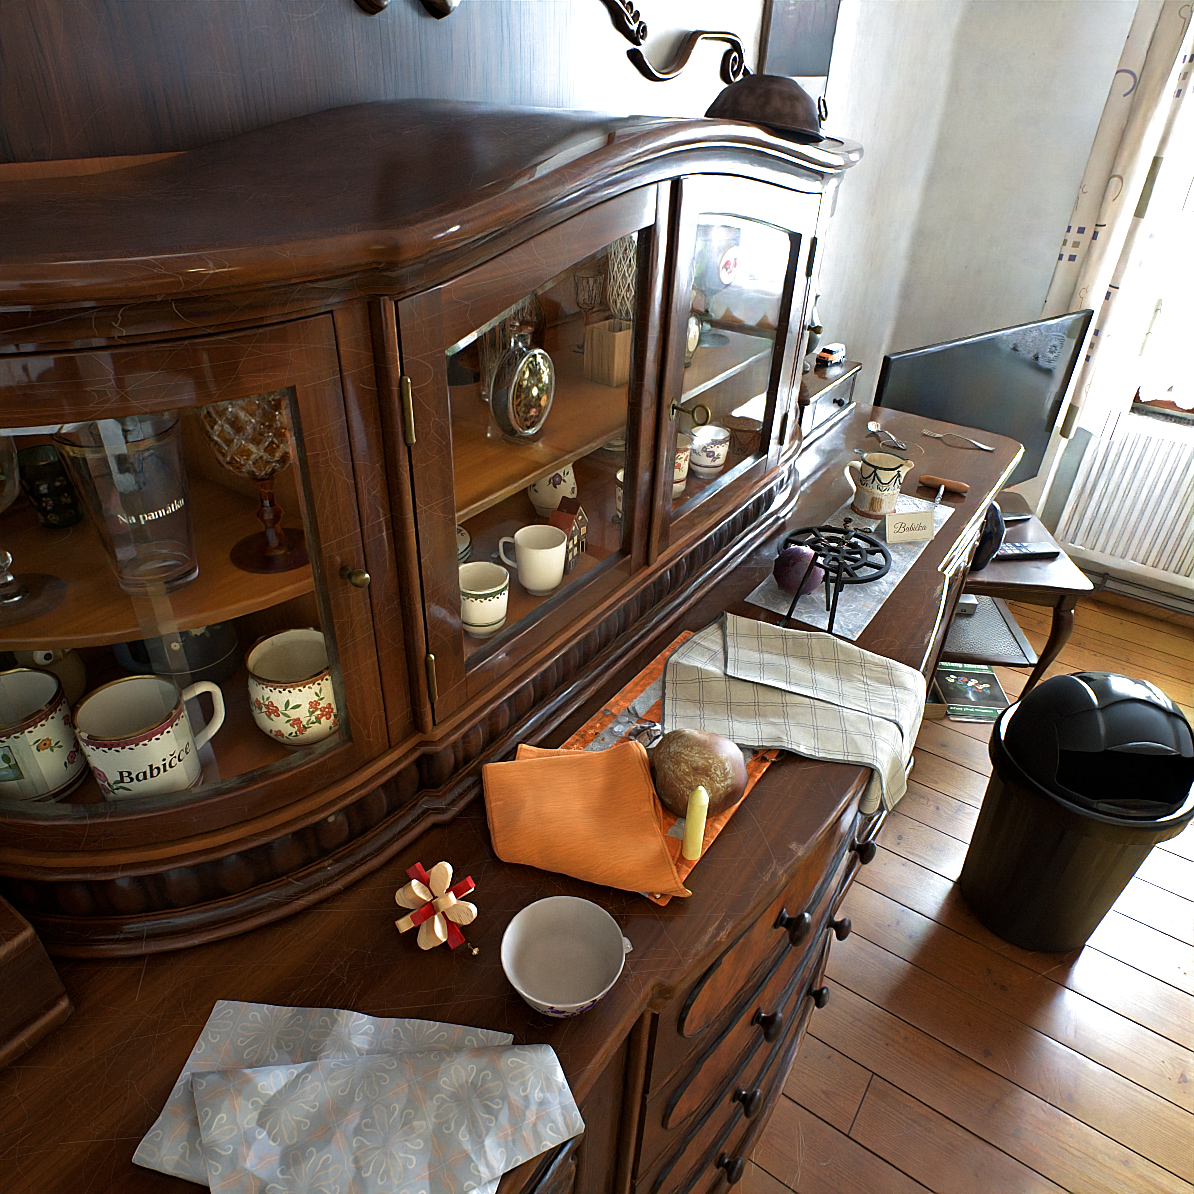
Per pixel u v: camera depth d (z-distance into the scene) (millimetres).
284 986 685
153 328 480
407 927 694
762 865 804
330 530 620
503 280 664
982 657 2429
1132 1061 1726
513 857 783
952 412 2192
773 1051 1344
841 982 1853
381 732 749
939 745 2509
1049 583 2242
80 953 692
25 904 691
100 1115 599
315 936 725
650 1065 848
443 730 800
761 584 1231
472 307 645
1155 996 1849
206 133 788
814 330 1265
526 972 689
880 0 1989
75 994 674
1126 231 2356
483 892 768
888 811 1002
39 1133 588
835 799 879
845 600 1202
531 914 699
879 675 1050
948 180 2645
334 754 715
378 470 638
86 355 474
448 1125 586
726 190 907
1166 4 2080
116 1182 565
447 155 700
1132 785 1902
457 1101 597
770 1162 1546
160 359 494
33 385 472
